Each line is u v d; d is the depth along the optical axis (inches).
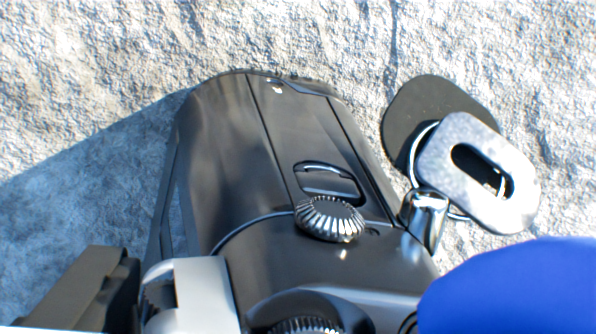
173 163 6.94
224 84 7.04
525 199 5.75
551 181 8.16
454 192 5.59
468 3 7.40
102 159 7.41
